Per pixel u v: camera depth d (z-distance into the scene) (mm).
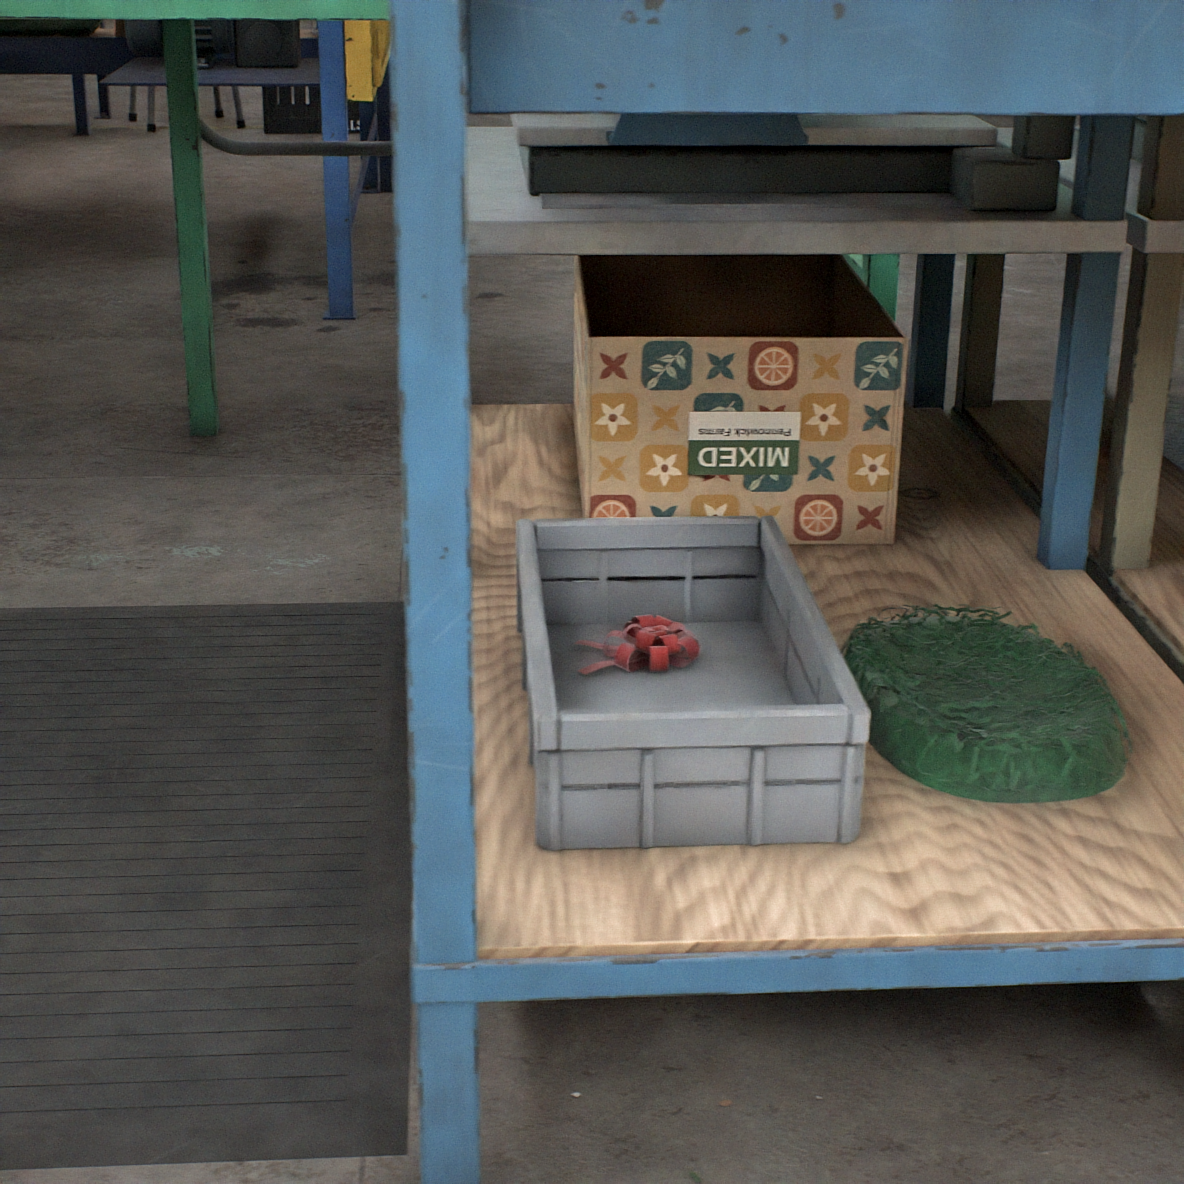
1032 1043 1448
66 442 2869
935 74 1039
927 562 1821
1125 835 1318
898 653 1553
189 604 2264
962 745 1374
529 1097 1378
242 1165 1304
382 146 2813
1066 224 1686
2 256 4150
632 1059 1423
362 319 3637
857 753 1280
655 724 1256
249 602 2272
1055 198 1718
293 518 2557
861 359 1799
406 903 1626
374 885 1645
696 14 1018
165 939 1560
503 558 1818
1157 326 1727
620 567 1634
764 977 1190
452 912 1160
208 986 1495
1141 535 1800
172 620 2201
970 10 1028
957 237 1683
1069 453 1765
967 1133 1345
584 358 1857
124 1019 1454
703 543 1626
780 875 1261
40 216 4599
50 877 1650
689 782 1277
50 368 3272
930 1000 1501
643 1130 1344
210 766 1853
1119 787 1386
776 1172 1303
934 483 2049
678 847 1295
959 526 1919
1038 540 1831
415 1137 1334
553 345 3464
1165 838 1315
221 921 1587
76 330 3529
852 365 1801
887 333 1874
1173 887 1252
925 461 2123
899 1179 1298
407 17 972
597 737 1257
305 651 2121
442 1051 1195
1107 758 1388
